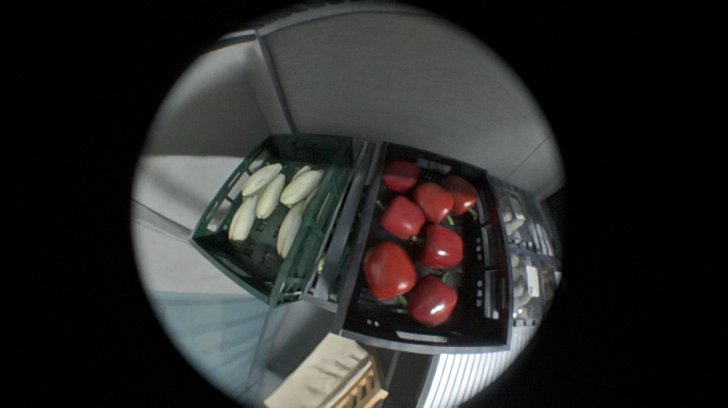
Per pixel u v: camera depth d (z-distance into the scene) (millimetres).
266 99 425
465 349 110
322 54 265
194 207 328
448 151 434
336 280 664
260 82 357
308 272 259
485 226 236
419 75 260
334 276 279
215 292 431
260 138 539
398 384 707
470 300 214
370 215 215
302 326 1008
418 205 264
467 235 288
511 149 300
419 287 198
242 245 306
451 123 342
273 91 363
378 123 439
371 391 356
